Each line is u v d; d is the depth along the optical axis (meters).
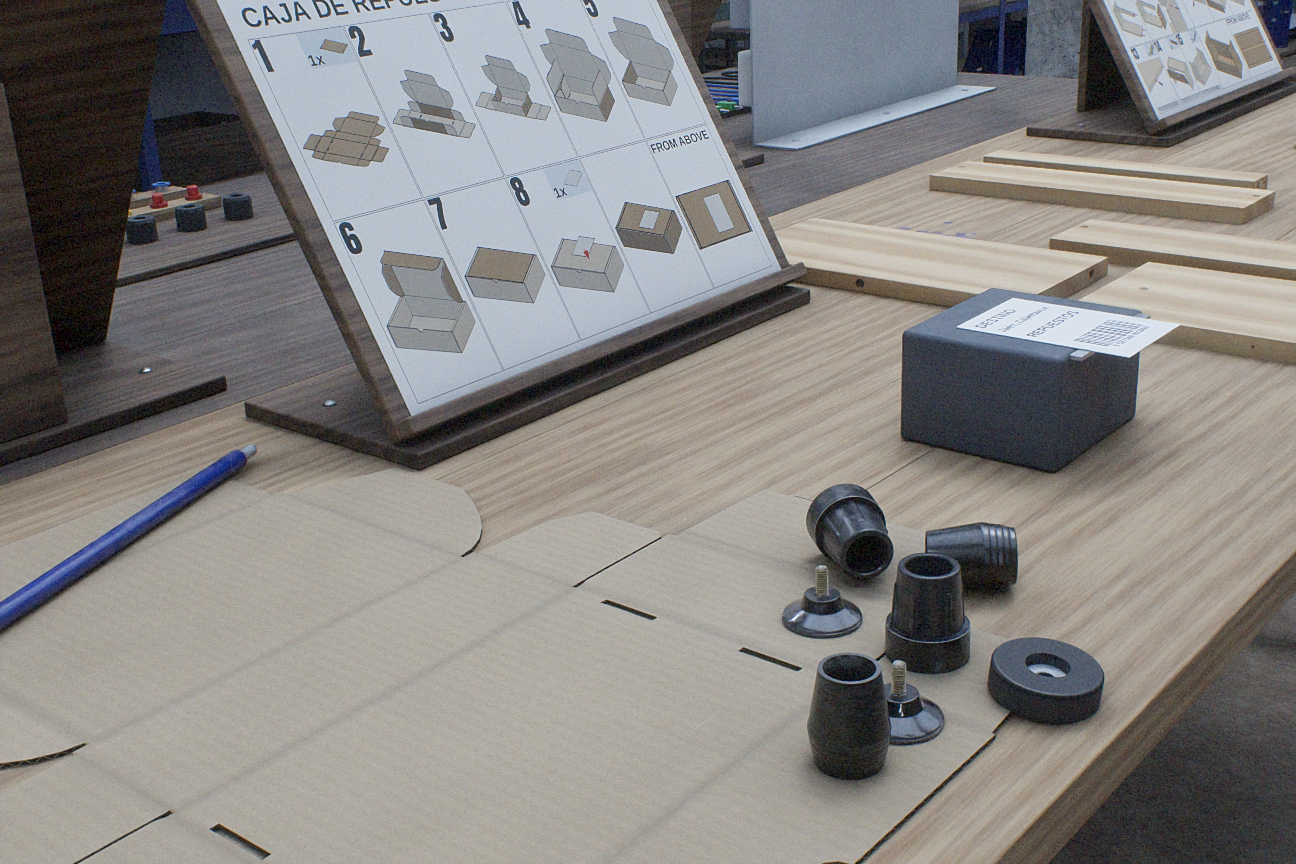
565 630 0.782
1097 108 2.054
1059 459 0.946
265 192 1.848
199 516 0.939
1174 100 1.907
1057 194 1.608
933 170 1.795
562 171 1.171
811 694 0.714
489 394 1.042
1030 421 0.945
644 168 1.233
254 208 1.724
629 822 0.627
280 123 1.013
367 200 1.041
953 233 1.515
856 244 1.429
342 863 0.611
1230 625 0.773
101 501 0.976
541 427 1.064
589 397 1.117
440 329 1.048
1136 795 1.956
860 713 0.636
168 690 0.744
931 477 0.952
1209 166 1.744
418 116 1.093
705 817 0.628
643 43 1.279
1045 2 4.141
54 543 0.911
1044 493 0.922
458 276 1.073
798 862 0.598
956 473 0.956
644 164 1.235
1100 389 0.973
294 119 1.022
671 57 1.297
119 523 0.934
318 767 0.675
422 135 1.090
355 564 0.866
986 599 0.799
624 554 0.862
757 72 1.953
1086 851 1.855
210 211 1.720
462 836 0.623
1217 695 2.169
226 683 0.748
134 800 0.659
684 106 1.289
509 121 1.151
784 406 1.081
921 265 1.350
